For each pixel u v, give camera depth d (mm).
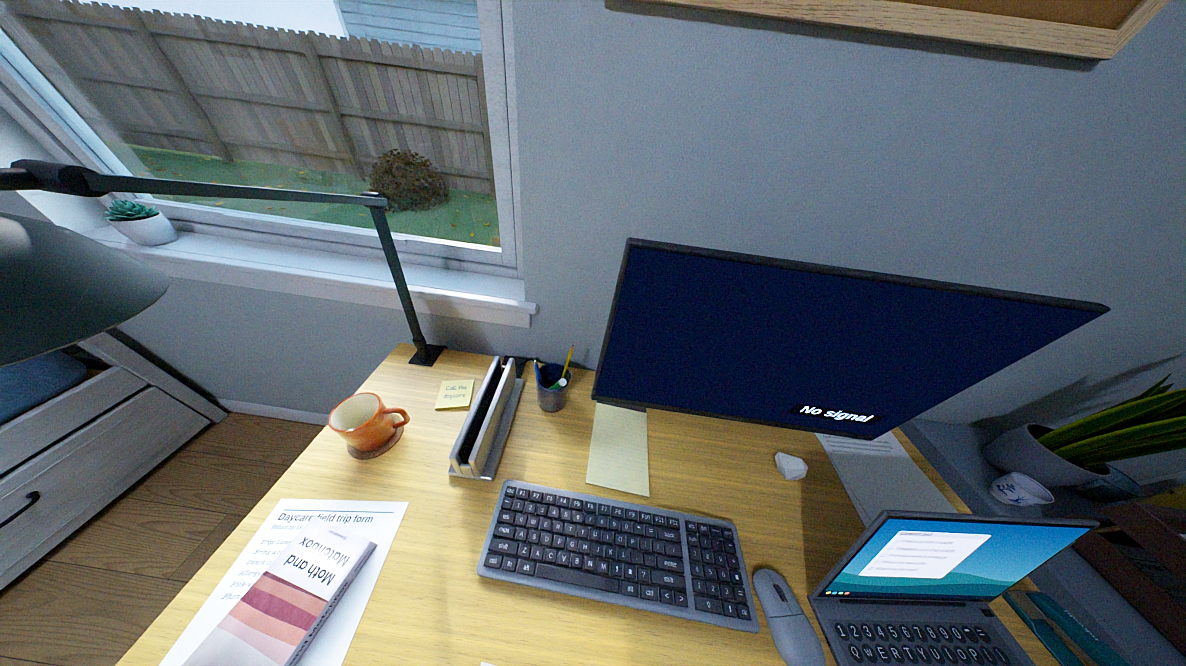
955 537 361
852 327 336
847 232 485
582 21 350
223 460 1119
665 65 369
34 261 170
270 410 1228
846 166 422
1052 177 404
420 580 402
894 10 309
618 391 475
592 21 349
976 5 304
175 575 865
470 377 686
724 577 424
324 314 776
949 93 358
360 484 487
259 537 419
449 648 357
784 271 297
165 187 234
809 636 373
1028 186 415
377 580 398
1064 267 486
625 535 455
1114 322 545
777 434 652
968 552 376
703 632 391
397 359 706
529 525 448
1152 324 539
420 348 682
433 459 531
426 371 686
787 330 349
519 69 387
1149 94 341
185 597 367
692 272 309
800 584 443
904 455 641
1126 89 340
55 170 187
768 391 433
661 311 350
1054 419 749
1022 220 445
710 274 308
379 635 359
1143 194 407
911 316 317
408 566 412
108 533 922
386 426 522
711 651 378
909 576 399
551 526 455
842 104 376
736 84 374
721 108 392
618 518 472
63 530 872
